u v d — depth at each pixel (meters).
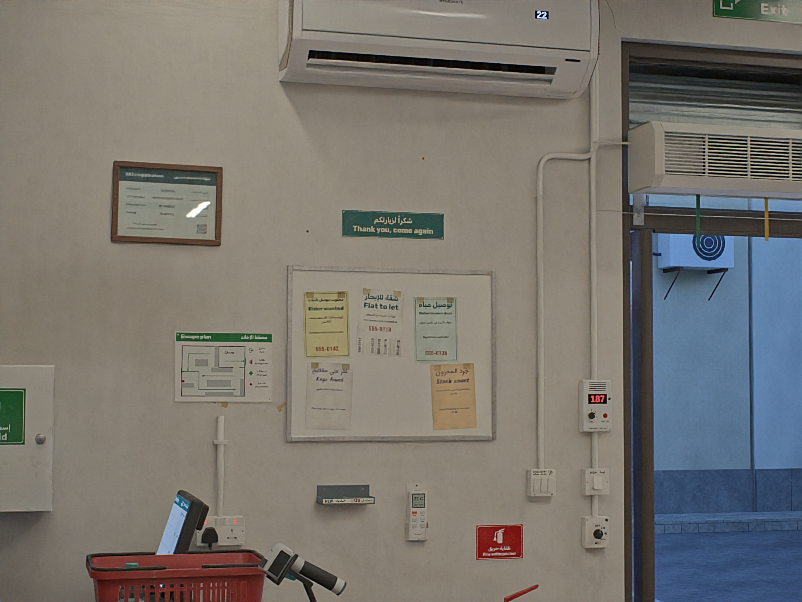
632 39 4.695
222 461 4.198
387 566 4.342
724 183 4.524
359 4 4.175
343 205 4.368
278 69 4.336
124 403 4.151
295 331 4.292
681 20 4.727
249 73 4.310
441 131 4.470
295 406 4.279
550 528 4.496
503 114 4.532
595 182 4.585
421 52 4.250
